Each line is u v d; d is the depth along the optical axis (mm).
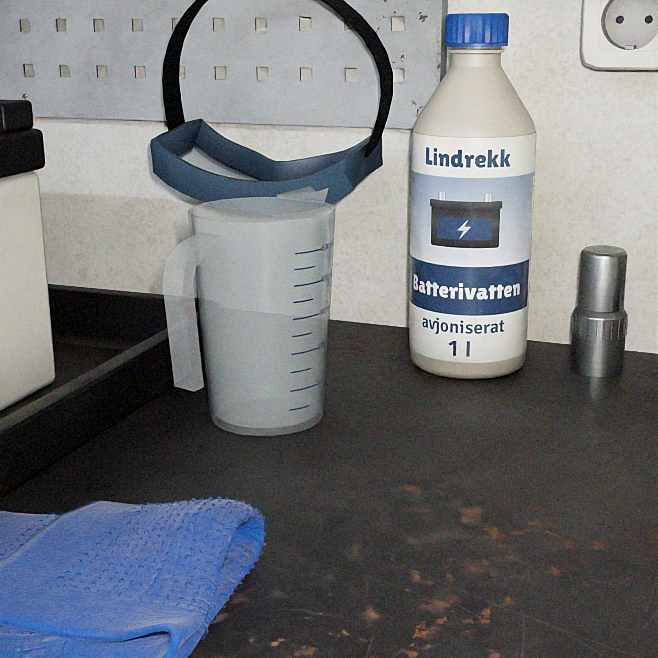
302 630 440
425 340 742
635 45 718
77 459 612
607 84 767
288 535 520
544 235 814
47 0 907
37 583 452
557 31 771
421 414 675
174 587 445
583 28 718
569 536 517
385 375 749
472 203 699
